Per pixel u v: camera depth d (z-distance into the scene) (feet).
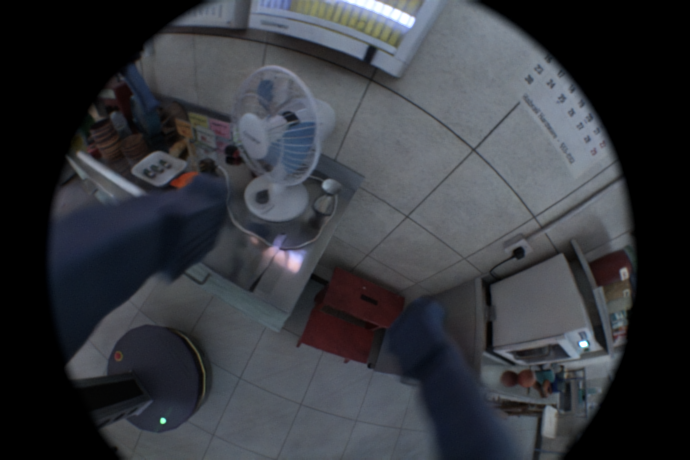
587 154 0.618
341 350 3.018
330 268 3.545
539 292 1.367
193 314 2.981
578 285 1.151
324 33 0.620
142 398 1.415
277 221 1.376
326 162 1.712
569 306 0.997
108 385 1.017
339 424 3.047
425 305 0.285
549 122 0.667
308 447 2.636
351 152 1.591
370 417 3.301
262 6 0.490
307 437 2.733
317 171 1.814
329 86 1.130
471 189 1.409
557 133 0.681
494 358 1.639
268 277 1.181
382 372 3.099
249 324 3.354
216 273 1.071
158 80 1.165
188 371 1.972
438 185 1.536
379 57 0.679
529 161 0.959
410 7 0.493
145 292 2.687
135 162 1.070
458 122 1.030
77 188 2.374
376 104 1.157
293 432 2.702
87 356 1.583
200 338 2.859
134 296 2.544
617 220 0.710
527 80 0.559
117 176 0.883
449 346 0.210
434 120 1.097
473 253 1.981
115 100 0.838
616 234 0.781
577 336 0.900
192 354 2.118
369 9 0.564
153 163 1.134
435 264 2.402
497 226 1.557
